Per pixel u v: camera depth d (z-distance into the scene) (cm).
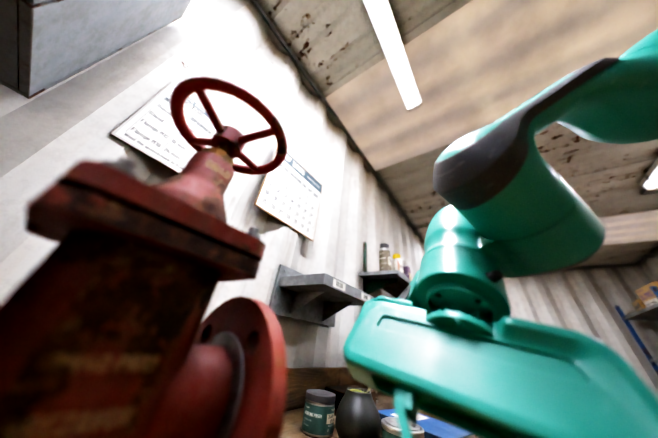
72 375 9.6
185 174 18.0
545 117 21.4
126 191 11.7
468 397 14.0
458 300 21.8
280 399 13.6
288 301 67.5
